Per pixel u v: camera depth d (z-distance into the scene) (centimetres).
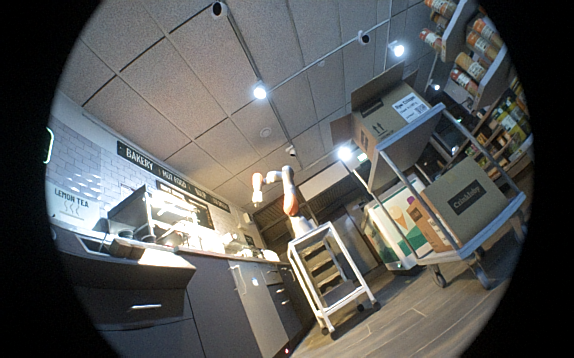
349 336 144.2
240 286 171.6
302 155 455.5
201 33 196.4
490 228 74.5
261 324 166.9
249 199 492.0
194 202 314.1
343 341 140.6
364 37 267.9
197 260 138.3
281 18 221.6
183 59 206.9
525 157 207.4
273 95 298.2
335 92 354.3
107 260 69.4
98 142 192.0
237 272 180.1
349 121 121.7
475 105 117.2
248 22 209.4
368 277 433.4
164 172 281.0
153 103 225.6
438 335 69.7
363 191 505.8
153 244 111.8
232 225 405.6
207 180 369.4
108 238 86.6
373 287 317.0
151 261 92.1
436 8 112.8
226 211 415.7
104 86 184.5
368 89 107.9
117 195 184.6
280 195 553.8
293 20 230.4
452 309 82.2
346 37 279.3
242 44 220.8
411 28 318.2
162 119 244.1
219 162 351.2
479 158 311.4
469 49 134.6
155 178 256.1
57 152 137.5
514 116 94.9
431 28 337.8
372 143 111.8
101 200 164.4
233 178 401.2
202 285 128.8
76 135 165.8
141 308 78.1
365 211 254.2
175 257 116.0
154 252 105.4
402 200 232.2
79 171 154.2
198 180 358.0
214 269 151.0
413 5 283.9
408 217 223.8
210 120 279.5
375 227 249.4
